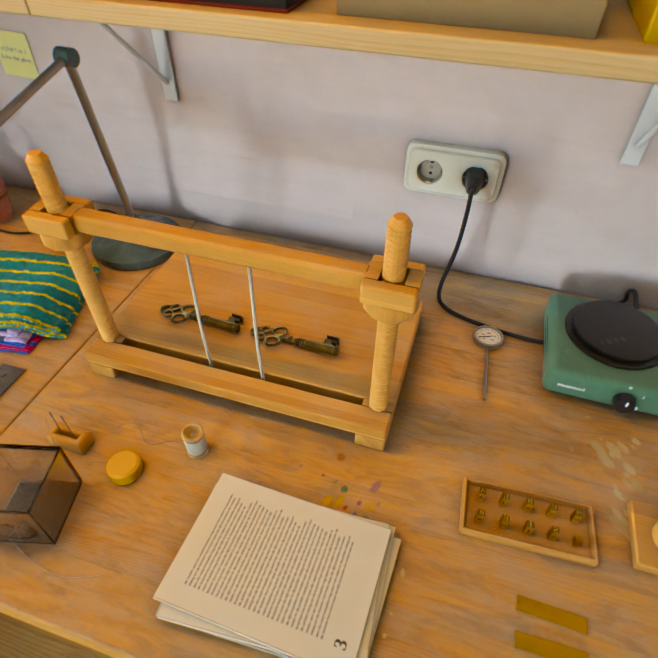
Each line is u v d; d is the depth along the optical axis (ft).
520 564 1.847
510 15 1.560
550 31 1.557
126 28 2.690
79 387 2.403
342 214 3.066
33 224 1.912
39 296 2.663
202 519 1.889
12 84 3.151
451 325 2.733
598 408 2.351
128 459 2.060
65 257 2.890
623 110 2.257
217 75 2.714
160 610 1.680
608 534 1.930
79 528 1.922
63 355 2.546
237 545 1.822
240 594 1.706
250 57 2.596
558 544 1.887
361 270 1.685
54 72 2.305
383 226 3.036
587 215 2.622
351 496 2.027
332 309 2.597
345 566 1.775
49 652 4.075
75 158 3.402
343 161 2.830
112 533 1.910
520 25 1.570
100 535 1.905
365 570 1.766
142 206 3.511
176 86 2.828
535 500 2.010
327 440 2.211
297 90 2.638
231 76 2.694
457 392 2.408
